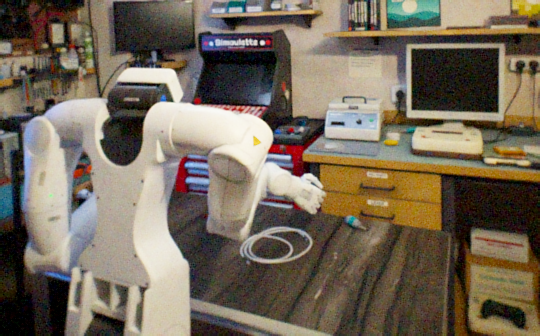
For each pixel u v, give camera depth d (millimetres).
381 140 1909
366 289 1135
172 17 2541
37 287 1365
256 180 822
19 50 2248
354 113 1946
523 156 1628
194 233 1471
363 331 980
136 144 840
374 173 1669
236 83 2223
